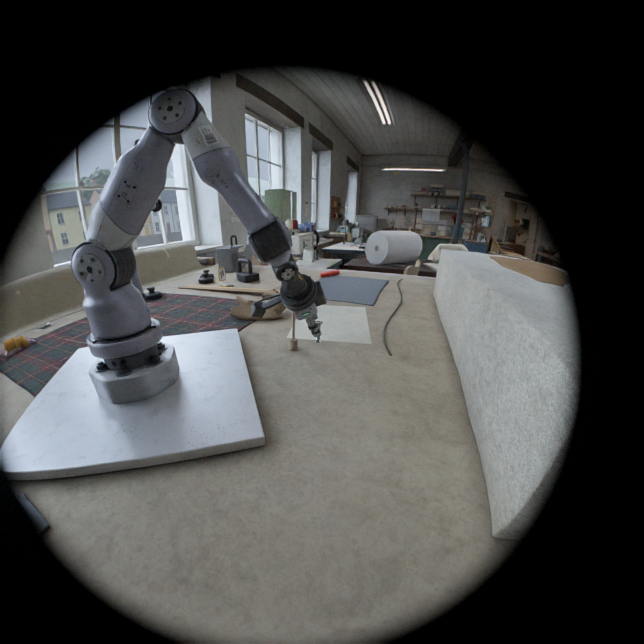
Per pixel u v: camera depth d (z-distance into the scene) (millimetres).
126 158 276
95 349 373
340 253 3510
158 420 369
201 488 294
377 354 573
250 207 322
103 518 255
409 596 189
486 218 3978
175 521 258
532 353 232
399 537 237
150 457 311
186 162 2103
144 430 351
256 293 1064
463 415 388
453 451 328
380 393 447
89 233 317
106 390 390
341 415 400
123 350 378
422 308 854
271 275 1392
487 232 4160
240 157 2343
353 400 432
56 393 430
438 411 400
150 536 242
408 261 2654
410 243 2461
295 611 187
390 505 269
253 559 226
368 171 7028
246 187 314
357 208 7446
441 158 6086
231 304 930
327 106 3633
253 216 327
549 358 198
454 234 4750
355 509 267
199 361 523
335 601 193
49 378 511
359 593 197
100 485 292
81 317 882
